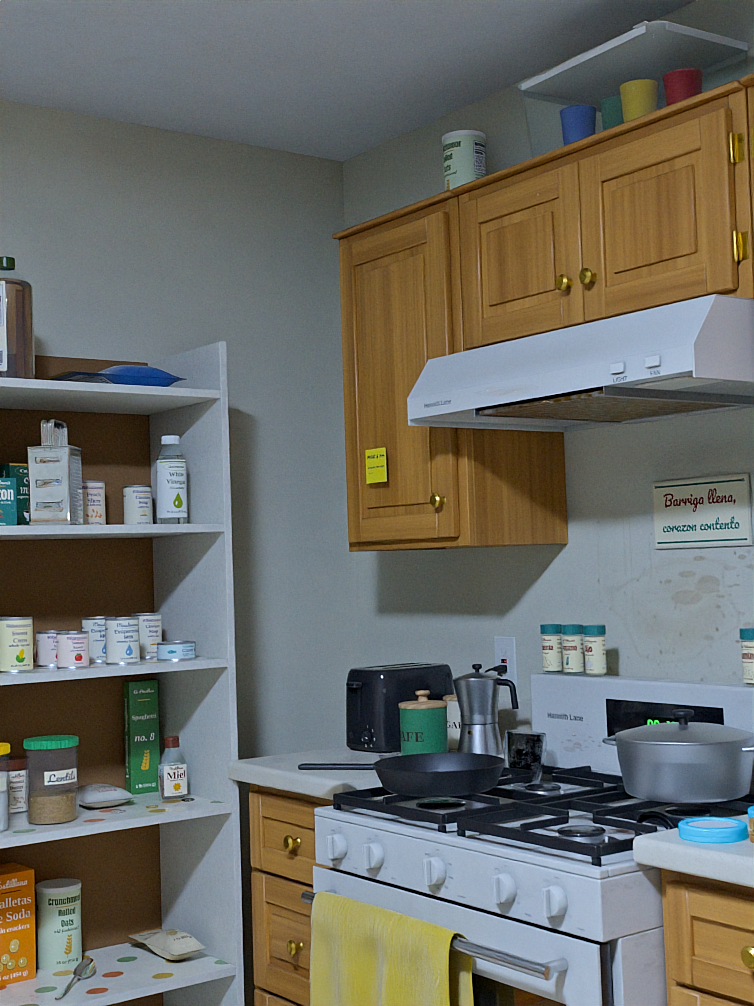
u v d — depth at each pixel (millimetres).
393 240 3105
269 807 2982
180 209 3502
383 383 3139
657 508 2875
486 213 2848
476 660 3353
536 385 2529
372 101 3331
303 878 2875
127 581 3319
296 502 3658
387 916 2343
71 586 3235
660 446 2878
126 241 3407
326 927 2472
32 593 3178
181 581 3247
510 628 3253
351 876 2540
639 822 2234
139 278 3422
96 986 2930
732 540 2719
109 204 3386
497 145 3291
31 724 3159
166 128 3483
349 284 3243
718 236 2363
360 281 3211
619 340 2395
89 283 3342
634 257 2520
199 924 3174
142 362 3376
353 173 3768
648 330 2349
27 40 2894
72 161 3335
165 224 3474
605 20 2887
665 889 2105
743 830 2036
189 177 3522
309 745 3640
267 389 3624
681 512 2823
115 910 3256
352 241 3269
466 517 2931
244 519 3561
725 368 2275
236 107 3343
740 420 2712
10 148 3244
